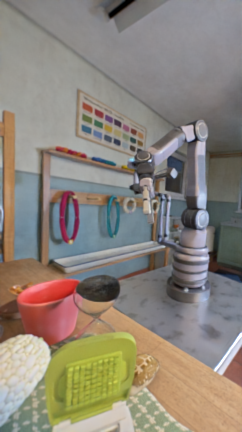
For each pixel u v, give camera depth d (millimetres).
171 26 1280
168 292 746
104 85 1864
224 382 299
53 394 162
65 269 1454
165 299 718
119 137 2079
